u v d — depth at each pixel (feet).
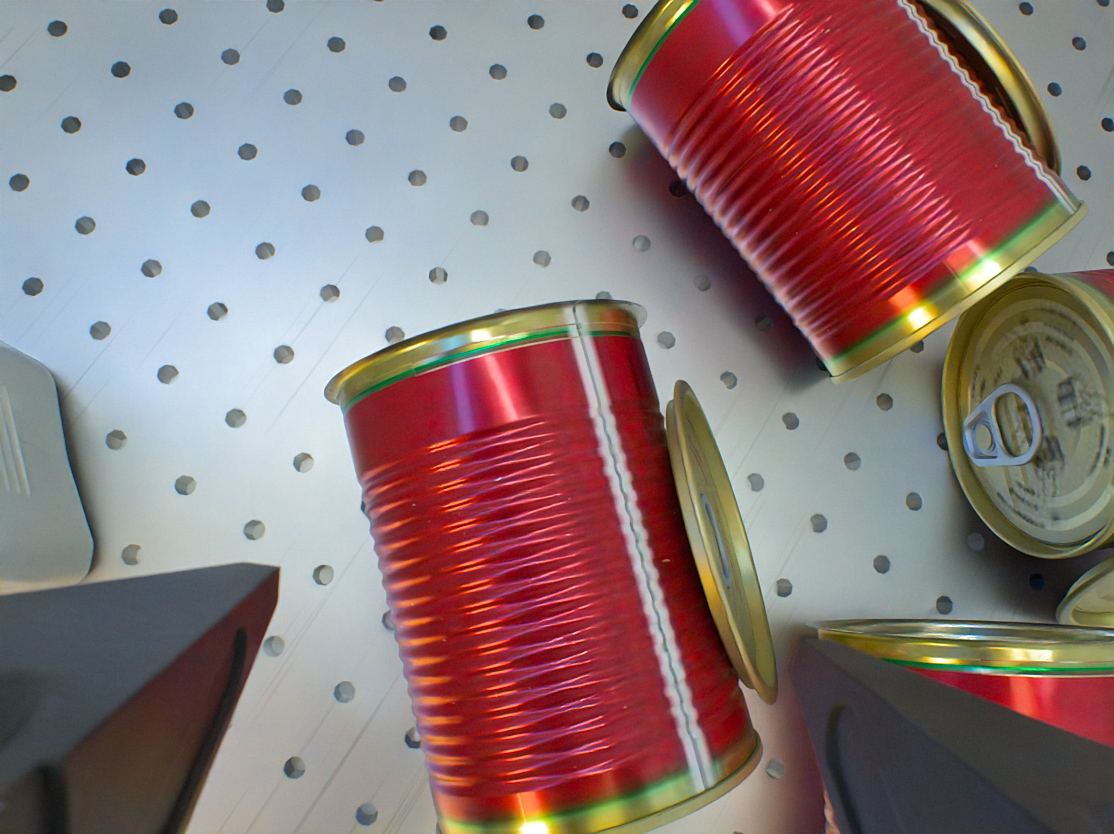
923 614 0.933
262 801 0.812
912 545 0.946
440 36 1.011
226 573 0.290
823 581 0.925
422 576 0.640
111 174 0.908
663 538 0.657
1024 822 0.194
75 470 0.847
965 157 0.723
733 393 0.953
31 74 0.917
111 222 0.898
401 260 0.932
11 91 0.911
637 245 1.004
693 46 0.765
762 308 0.977
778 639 0.907
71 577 0.791
